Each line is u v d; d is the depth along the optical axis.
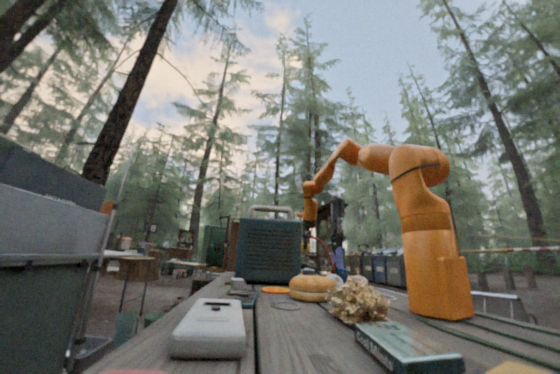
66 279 0.871
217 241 9.030
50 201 0.752
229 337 0.165
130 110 3.833
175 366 0.142
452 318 0.254
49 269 0.782
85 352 1.091
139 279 4.101
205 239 8.024
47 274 0.772
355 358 0.170
